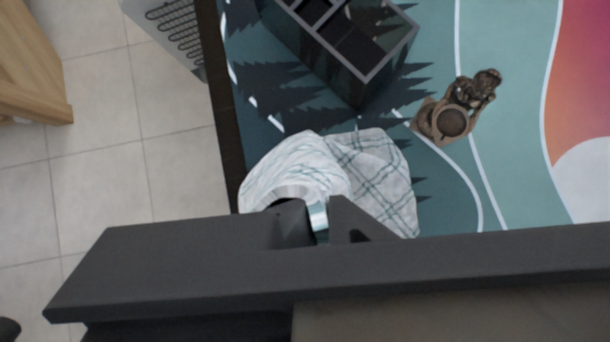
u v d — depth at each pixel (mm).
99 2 1423
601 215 381
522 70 399
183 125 1355
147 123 1367
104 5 1420
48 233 1359
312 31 312
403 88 408
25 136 1398
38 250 1356
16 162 1392
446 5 412
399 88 408
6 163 1395
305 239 84
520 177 390
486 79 257
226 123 422
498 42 404
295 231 72
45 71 1315
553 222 384
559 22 401
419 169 399
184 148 1348
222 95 426
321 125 411
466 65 404
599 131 388
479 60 404
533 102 396
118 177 1357
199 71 1336
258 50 424
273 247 52
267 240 51
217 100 426
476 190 392
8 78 1159
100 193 1357
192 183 1334
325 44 310
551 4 403
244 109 419
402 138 403
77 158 1375
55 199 1368
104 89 1391
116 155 1365
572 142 389
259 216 55
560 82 395
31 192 1377
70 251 1347
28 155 1391
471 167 395
